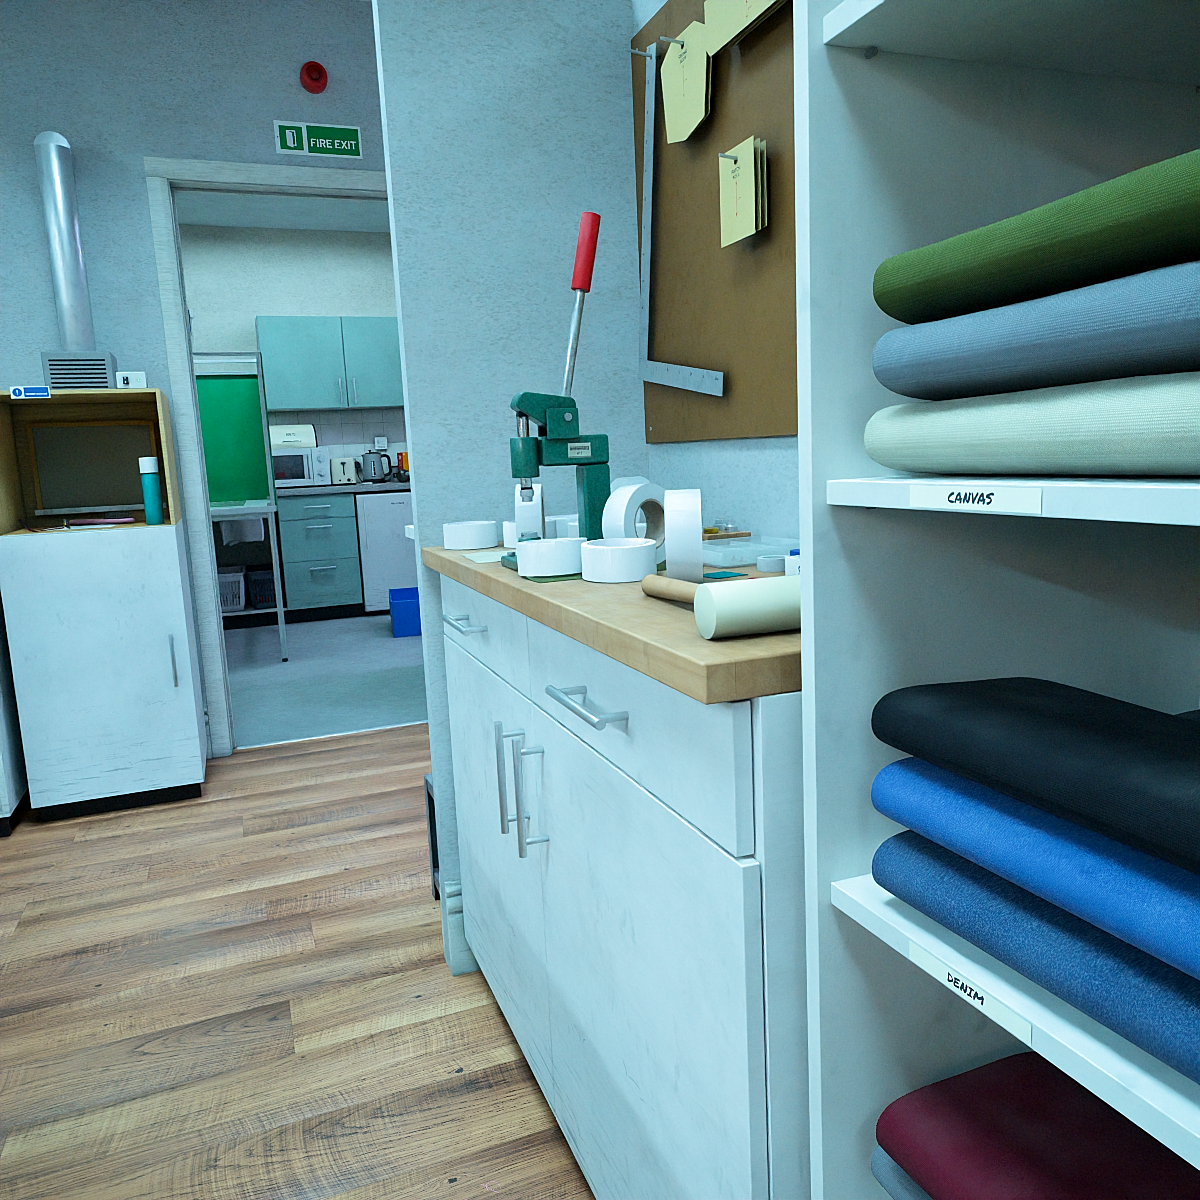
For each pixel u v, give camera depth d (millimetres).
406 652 5393
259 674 5006
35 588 2891
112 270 3302
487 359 1891
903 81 703
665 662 829
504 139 1850
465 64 1808
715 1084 891
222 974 2063
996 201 745
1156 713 663
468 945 2012
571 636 1062
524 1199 1404
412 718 4014
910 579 762
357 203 6167
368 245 6946
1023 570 802
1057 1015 584
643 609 1027
